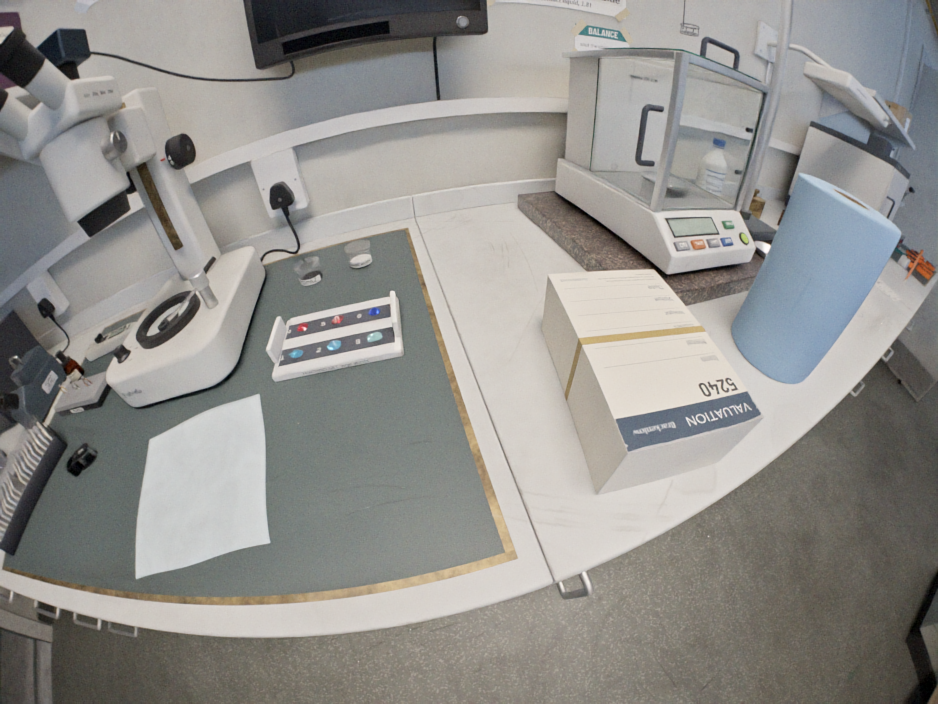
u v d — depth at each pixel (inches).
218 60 11.56
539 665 26.11
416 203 22.85
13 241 9.71
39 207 10.13
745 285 15.28
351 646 27.75
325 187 20.41
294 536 8.23
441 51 15.87
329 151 18.72
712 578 29.85
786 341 9.96
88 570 5.71
